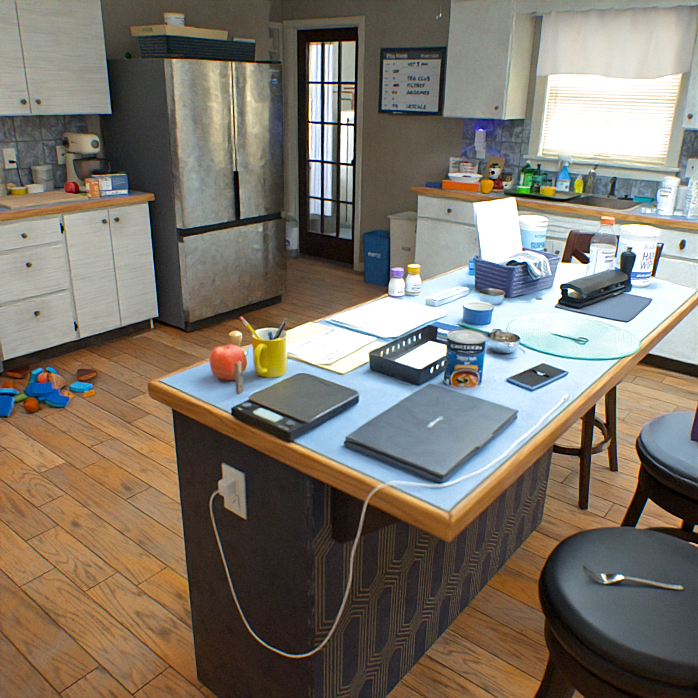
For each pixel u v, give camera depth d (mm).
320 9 5458
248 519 1433
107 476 2760
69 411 3300
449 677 1845
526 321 1905
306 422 1261
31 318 3675
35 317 3692
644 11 3890
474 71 4428
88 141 3965
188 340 4256
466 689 1809
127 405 3376
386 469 1157
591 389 1486
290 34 5750
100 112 4009
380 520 1249
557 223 4047
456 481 1120
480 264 2172
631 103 4182
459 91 4537
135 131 4102
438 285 2258
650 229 2222
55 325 3799
